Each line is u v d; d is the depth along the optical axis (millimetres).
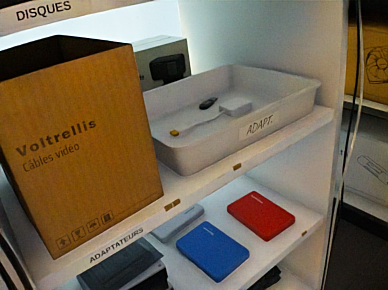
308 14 475
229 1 590
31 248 315
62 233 293
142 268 425
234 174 400
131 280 411
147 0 261
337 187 981
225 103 534
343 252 879
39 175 264
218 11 622
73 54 402
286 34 521
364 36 737
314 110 508
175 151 367
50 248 290
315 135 553
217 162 411
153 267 426
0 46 624
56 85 251
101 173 301
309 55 502
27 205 265
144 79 573
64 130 266
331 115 504
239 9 579
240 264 529
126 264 425
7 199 398
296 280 737
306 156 587
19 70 407
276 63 560
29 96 241
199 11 666
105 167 302
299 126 467
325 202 592
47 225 281
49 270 287
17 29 209
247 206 636
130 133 308
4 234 241
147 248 449
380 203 879
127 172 320
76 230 302
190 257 546
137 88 299
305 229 583
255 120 418
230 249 546
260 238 579
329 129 525
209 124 504
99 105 279
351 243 902
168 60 588
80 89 265
